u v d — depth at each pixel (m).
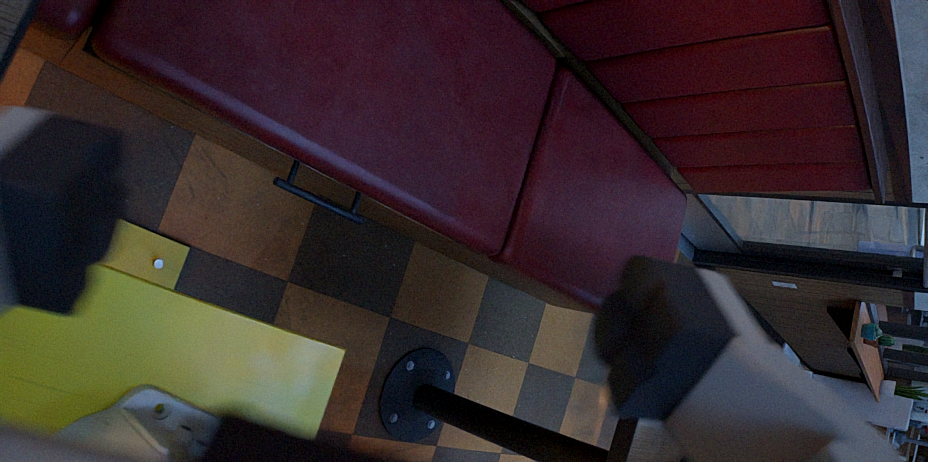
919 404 5.093
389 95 0.802
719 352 0.071
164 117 0.907
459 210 0.922
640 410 0.077
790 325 3.399
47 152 0.053
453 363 1.607
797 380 0.065
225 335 0.451
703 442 0.073
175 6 0.577
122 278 0.389
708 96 1.093
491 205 0.974
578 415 2.112
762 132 1.158
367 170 0.789
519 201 1.049
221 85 0.629
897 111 1.047
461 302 1.607
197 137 1.048
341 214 0.807
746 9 0.816
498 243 0.997
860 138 1.045
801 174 1.262
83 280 0.060
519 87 0.998
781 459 0.065
